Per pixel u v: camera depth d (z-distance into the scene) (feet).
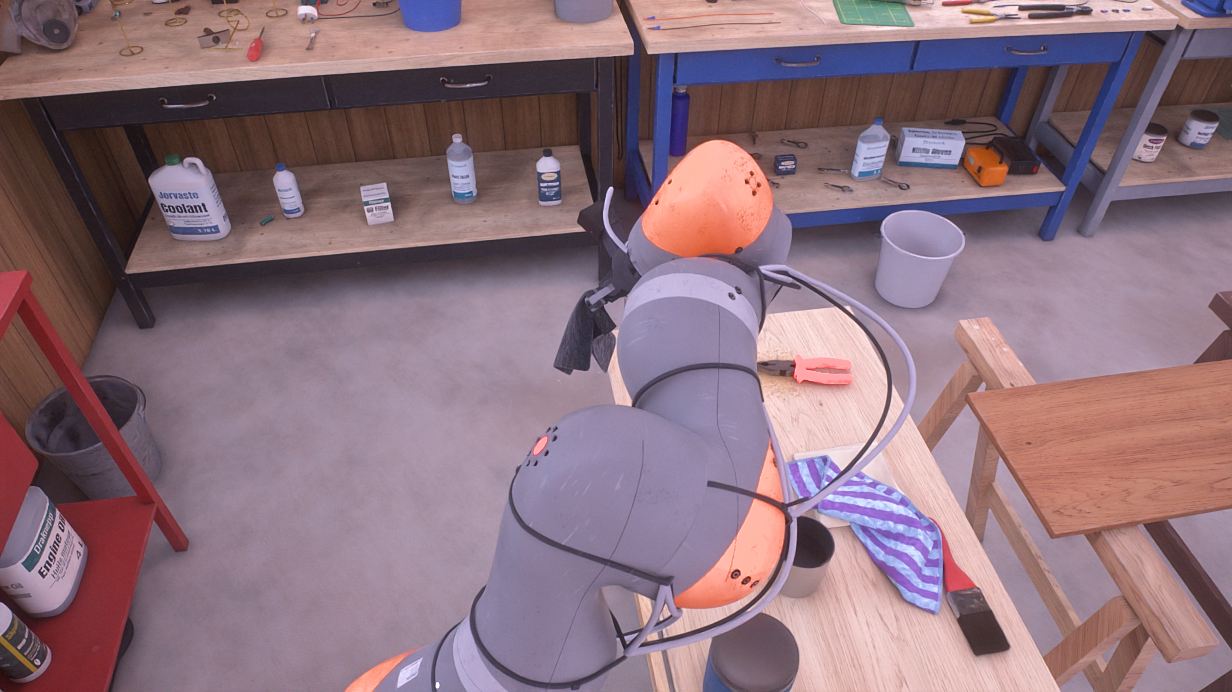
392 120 9.798
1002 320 9.250
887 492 4.174
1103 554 4.434
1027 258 10.097
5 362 7.130
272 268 8.689
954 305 9.422
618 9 7.981
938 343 8.955
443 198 9.366
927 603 3.777
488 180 9.651
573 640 2.170
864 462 2.377
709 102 10.371
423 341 8.830
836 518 4.103
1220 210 10.980
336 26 7.600
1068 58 8.542
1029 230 10.529
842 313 5.292
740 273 2.622
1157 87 9.002
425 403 8.188
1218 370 5.267
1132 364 8.773
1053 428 4.884
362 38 7.414
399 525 7.153
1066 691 6.174
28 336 7.526
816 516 4.153
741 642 3.250
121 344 8.712
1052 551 7.071
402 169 9.795
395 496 7.373
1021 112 11.292
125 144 9.402
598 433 2.021
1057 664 4.636
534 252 9.989
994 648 3.622
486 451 7.765
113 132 9.278
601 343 4.144
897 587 3.878
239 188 9.456
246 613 6.521
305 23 7.638
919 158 9.967
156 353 8.624
